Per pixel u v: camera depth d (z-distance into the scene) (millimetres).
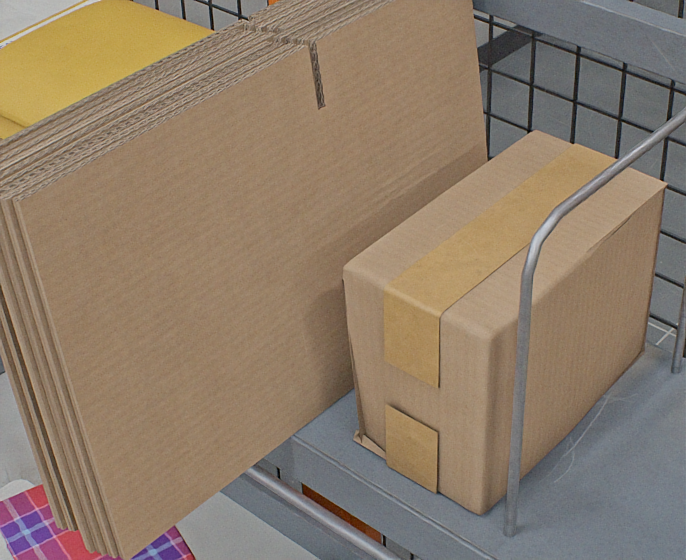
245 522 1802
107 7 1275
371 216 1040
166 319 906
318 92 966
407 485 994
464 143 1105
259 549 1762
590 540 944
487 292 901
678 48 967
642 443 1021
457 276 915
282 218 965
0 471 1889
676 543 938
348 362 1067
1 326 871
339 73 969
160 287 894
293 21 970
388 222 1058
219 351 953
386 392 975
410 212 1075
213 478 984
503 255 933
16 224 801
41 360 854
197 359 938
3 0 1437
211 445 973
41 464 930
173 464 948
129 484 921
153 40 1211
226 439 983
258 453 1015
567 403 1004
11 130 1191
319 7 988
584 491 983
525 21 1055
